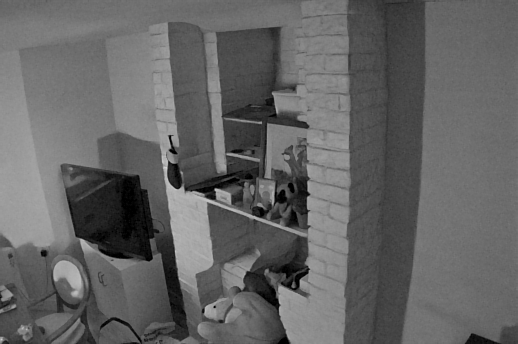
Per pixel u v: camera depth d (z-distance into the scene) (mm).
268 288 2439
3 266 3375
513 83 1335
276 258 2825
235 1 1409
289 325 2136
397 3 1567
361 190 1698
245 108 2470
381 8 1585
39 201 3281
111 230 3014
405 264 1882
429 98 1592
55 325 2659
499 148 1437
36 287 3557
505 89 1362
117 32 2625
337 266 1793
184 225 2616
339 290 1813
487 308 1621
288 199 1961
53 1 897
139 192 2742
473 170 1536
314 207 1791
